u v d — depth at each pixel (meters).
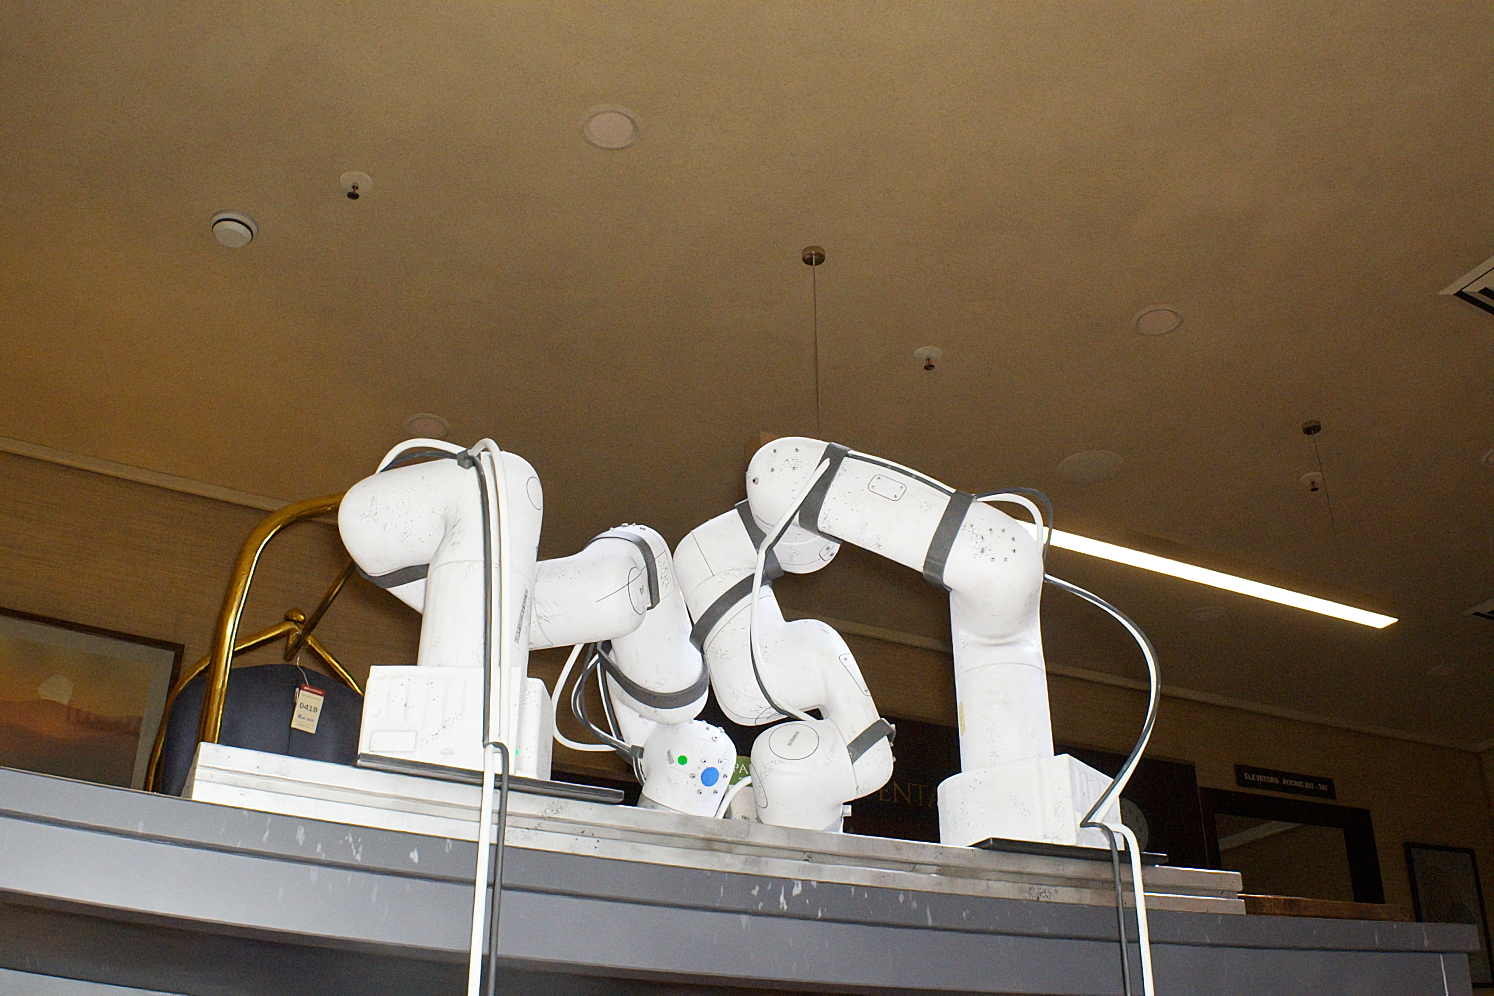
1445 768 7.052
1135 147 3.120
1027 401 4.104
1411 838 6.664
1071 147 3.126
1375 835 6.540
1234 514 4.752
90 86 2.923
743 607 1.227
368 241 3.440
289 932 0.776
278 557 4.603
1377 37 2.780
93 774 3.981
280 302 3.667
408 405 4.136
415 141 3.117
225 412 4.170
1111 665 6.041
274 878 0.785
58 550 4.247
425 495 1.030
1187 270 3.528
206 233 3.399
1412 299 3.614
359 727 3.051
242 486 4.595
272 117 3.035
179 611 4.355
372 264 3.524
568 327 3.778
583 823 0.893
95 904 0.733
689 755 1.320
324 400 4.110
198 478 4.546
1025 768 1.079
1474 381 3.973
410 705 0.891
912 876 0.981
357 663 4.567
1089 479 4.514
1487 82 2.875
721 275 3.571
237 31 2.799
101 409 4.151
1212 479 4.527
